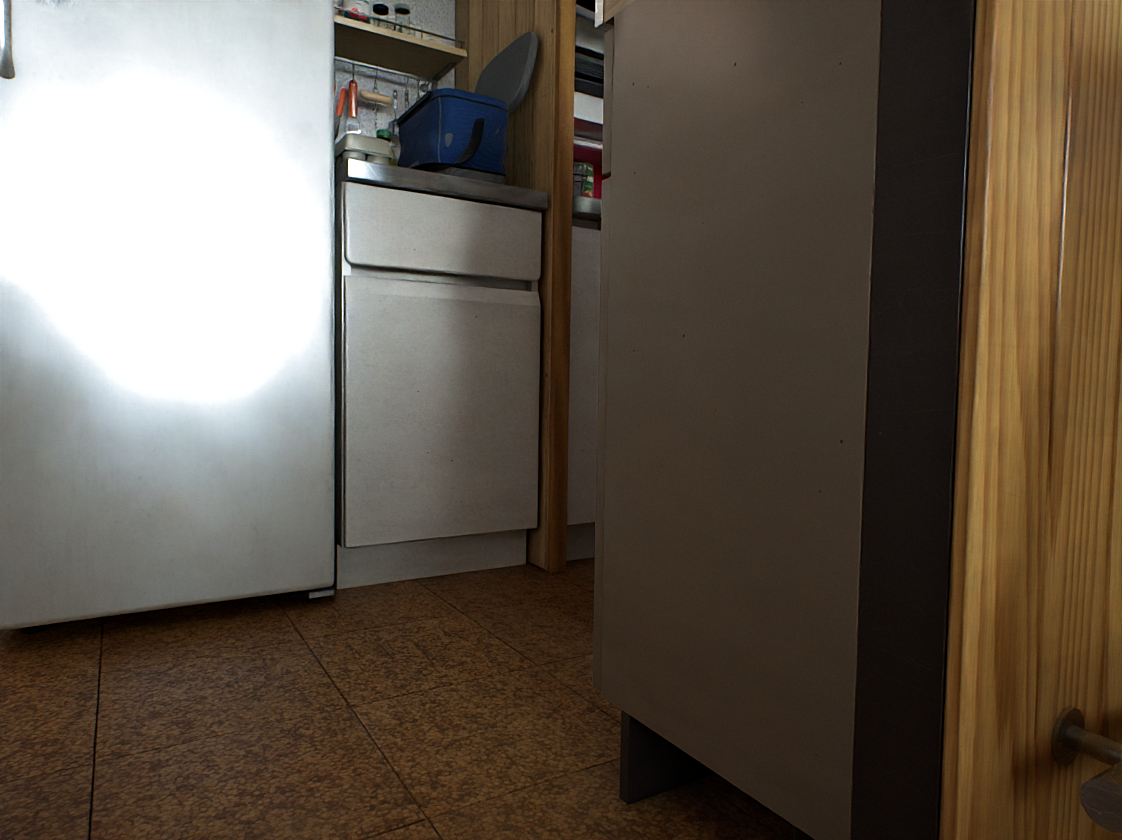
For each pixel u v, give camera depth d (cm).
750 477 63.5
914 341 50.3
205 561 134.0
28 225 117.9
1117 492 57.8
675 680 72.4
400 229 155.0
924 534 49.9
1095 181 53.3
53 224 119.6
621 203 79.1
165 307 128.5
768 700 62.0
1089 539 55.8
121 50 123.2
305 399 141.7
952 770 48.6
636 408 77.3
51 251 119.6
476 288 166.0
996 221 46.9
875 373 52.9
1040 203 49.5
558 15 167.6
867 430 53.5
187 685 108.4
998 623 49.6
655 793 81.6
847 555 55.1
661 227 73.4
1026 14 47.4
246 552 137.6
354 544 153.4
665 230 72.9
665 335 73.1
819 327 57.0
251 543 138.0
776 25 60.4
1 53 111.4
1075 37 50.8
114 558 126.5
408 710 101.3
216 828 74.4
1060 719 54.3
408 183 153.1
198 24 128.9
